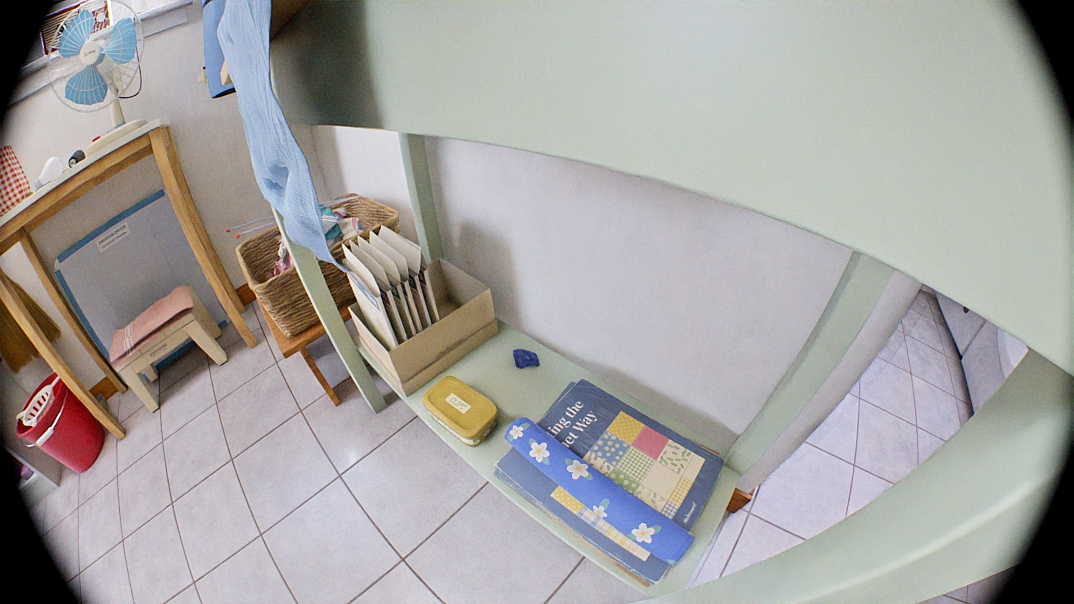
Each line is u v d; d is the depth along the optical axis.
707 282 0.408
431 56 0.086
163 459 0.555
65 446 0.333
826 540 0.094
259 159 0.176
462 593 0.466
